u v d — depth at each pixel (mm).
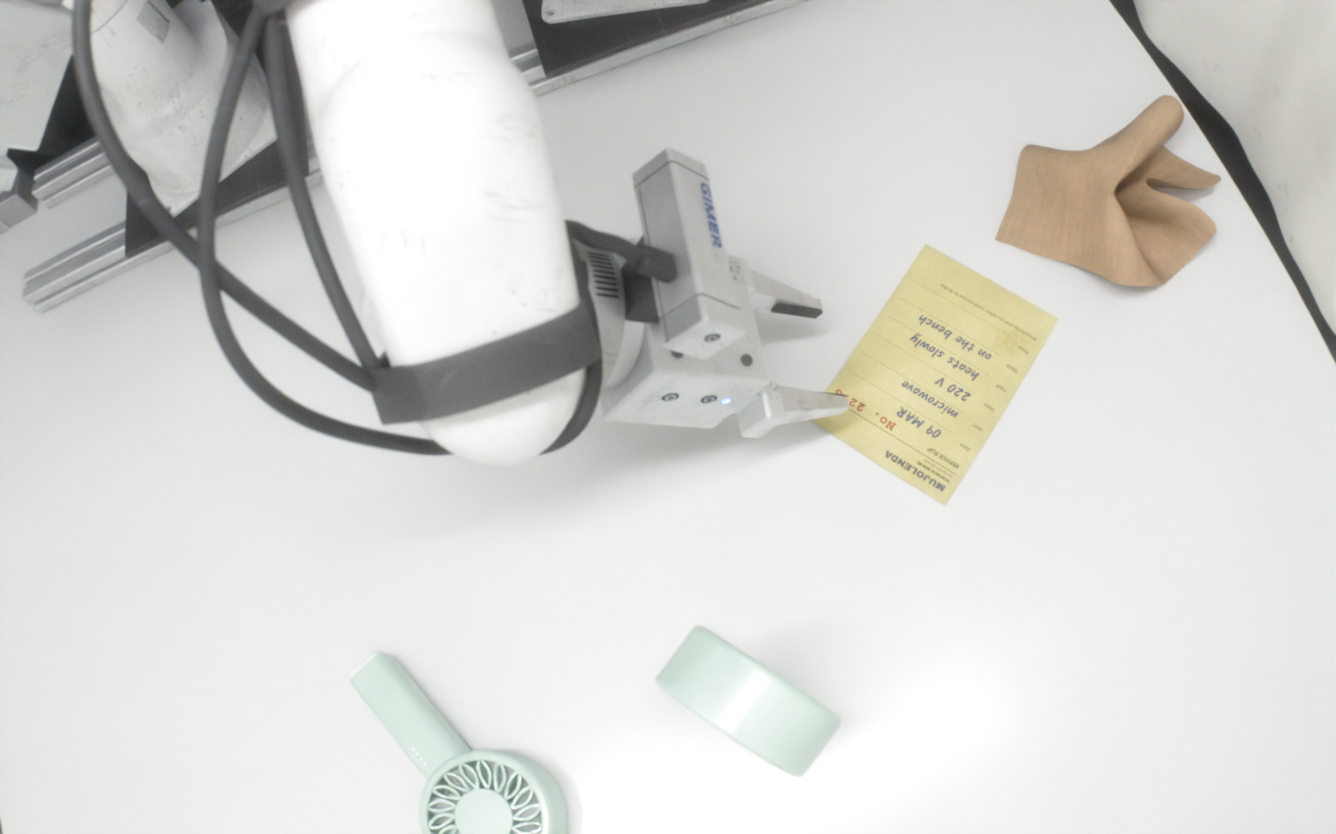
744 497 574
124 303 744
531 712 539
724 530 567
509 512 599
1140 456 531
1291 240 556
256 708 569
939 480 552
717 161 682
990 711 487
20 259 802
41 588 640
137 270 756
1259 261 564
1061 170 574
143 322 730
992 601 515
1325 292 527
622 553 573
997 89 663
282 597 601
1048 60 666
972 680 497
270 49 333
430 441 399
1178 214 550
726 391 471
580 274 423
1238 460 513
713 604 549
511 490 605
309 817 529
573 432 405
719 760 507
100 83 638
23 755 577
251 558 618
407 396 353
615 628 553
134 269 758
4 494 687
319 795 535
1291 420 514
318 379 670
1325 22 451
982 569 524
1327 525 479
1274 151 558
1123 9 1637
